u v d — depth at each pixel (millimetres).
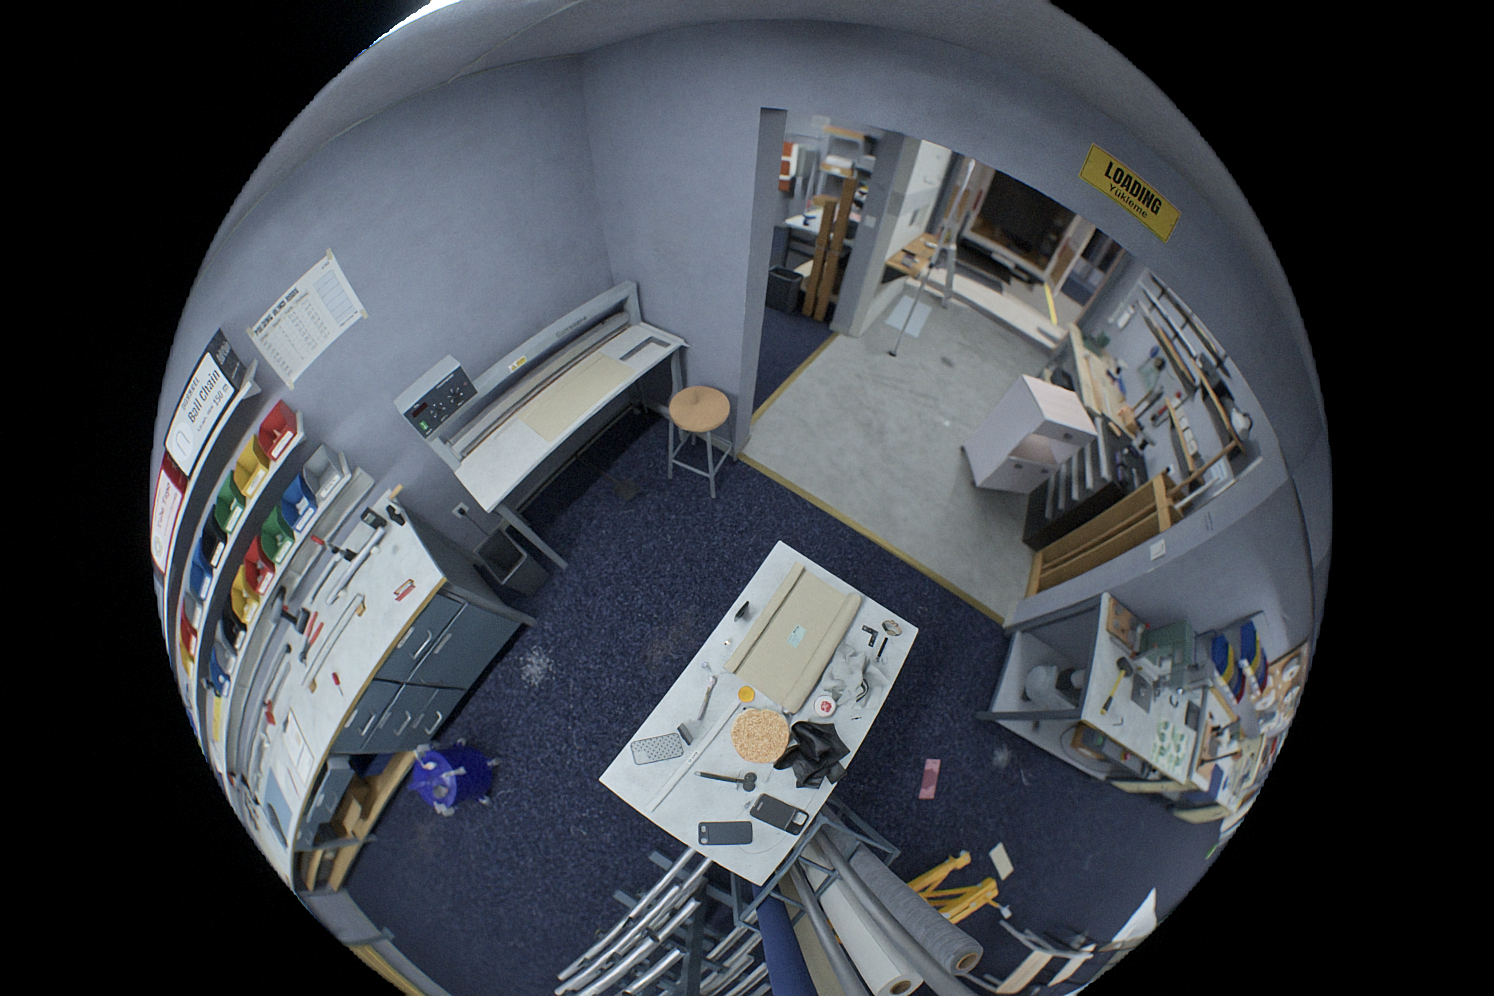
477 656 1427
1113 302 2545
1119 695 943
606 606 1920
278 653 684
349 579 975
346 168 337
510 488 1296
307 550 849
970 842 1286
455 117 534
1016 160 482
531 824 1273
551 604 1894
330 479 802
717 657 1046
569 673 1718
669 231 1310
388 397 1033
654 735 918
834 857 686
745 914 647
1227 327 292
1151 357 1697
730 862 737
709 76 658
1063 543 1944
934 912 394
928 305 3871
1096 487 1597
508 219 1044
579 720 1602
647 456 2429
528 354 1336
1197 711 790
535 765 1447
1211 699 774
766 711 939
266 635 648
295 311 490
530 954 783
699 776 867
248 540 555
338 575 973
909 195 2033
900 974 273
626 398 2533
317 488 792
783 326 3284
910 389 2966
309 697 690
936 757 1572
